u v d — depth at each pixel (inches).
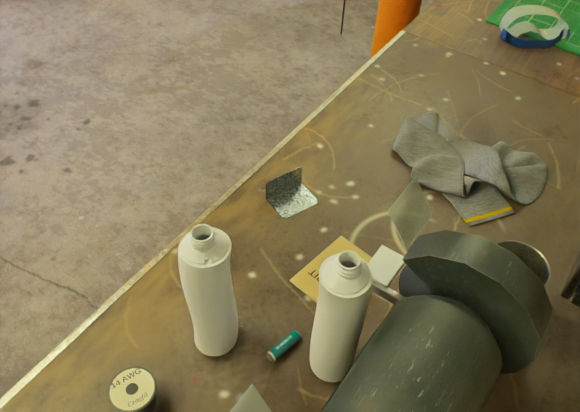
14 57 107.86
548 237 33.91
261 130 95.16
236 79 104.67
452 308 21.37
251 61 108.68
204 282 23.32
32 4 121.42
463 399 19.61
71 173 87.24
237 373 27.67
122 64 106.94
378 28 78.31
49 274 74.60
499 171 35.42
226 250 23.13
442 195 36.06
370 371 20.16
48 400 26.54
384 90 43.43
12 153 89.95
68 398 26.64
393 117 41.25
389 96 42.93
